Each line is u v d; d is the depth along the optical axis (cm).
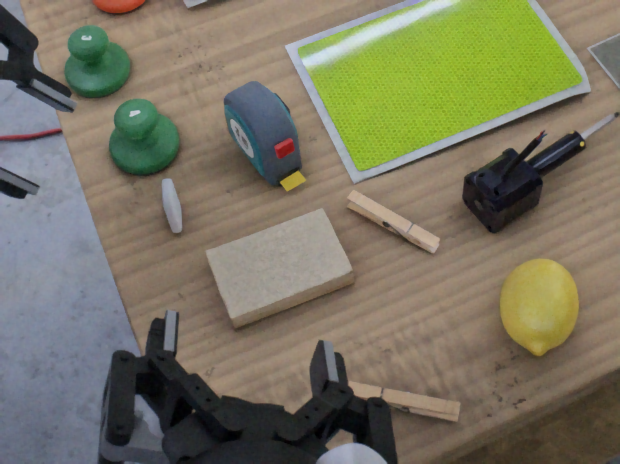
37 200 187.1
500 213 79.9
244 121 83.3
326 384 51.4
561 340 73.1
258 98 84.0
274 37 97.4
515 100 89.8
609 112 89.5
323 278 78.9
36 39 65.3
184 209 85.9
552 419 126.0
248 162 88.5
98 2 100.0
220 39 97.7
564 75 90.9
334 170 87.5
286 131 83.4
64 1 102.1
